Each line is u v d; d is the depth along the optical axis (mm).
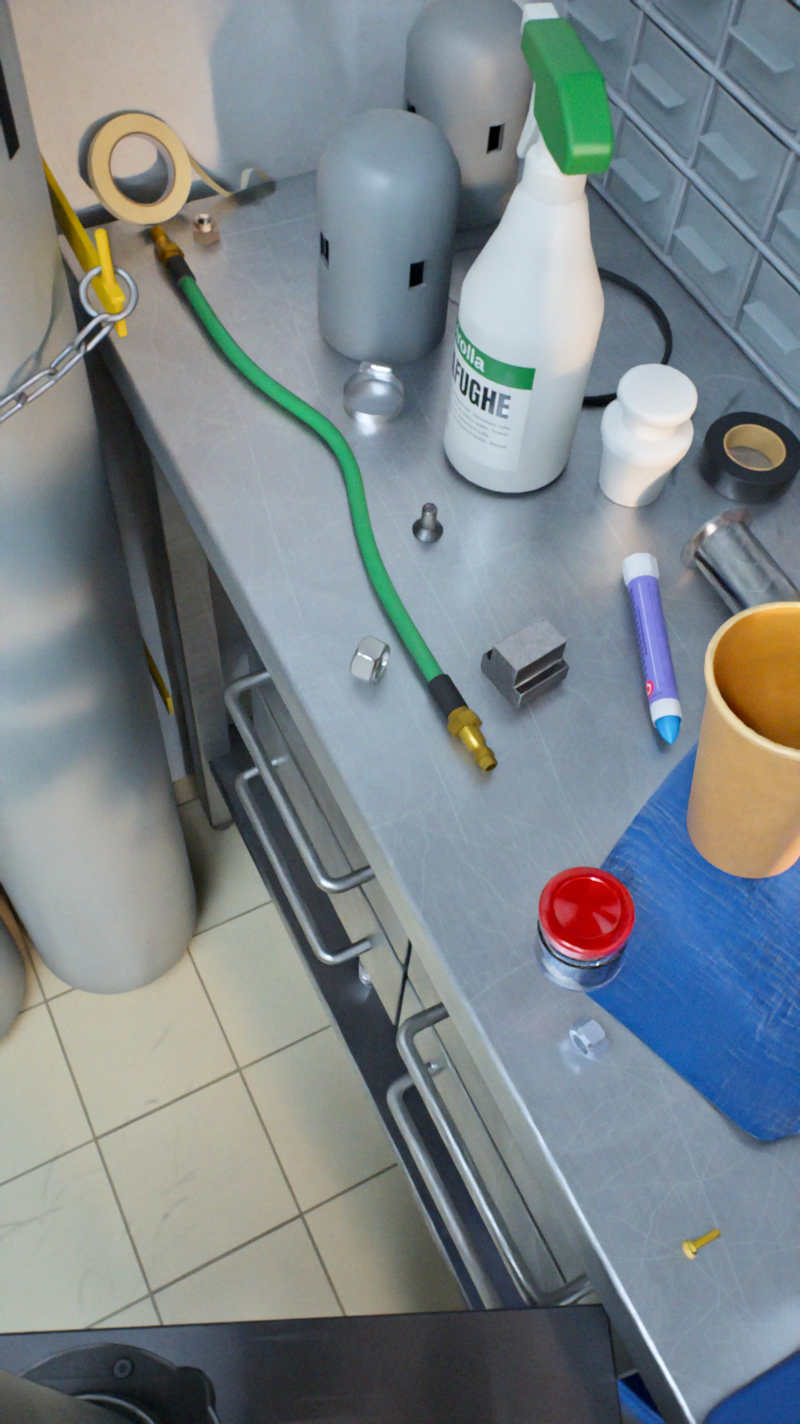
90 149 883
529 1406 561
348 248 780
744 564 724
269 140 966
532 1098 585
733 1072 596
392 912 756
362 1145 1432
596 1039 585
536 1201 687
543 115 612
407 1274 1361
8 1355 559
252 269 899
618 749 694
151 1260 1353
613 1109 585
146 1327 569
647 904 642
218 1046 1485
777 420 818
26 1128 1420
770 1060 601
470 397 739
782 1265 552
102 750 1057
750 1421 505
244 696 1589
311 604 737
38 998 1504
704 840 644
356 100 975
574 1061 596
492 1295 739
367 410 828
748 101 787
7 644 882
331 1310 1337
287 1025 1504
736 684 622
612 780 683
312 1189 1403
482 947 625
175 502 1090
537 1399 562
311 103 958
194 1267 1352
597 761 689
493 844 657
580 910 582
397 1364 567
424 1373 565
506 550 769
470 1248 753
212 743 1443
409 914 643
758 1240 557
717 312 895
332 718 694
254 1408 554
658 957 627
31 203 670
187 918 1480
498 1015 606
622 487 780
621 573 764
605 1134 578
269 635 723
